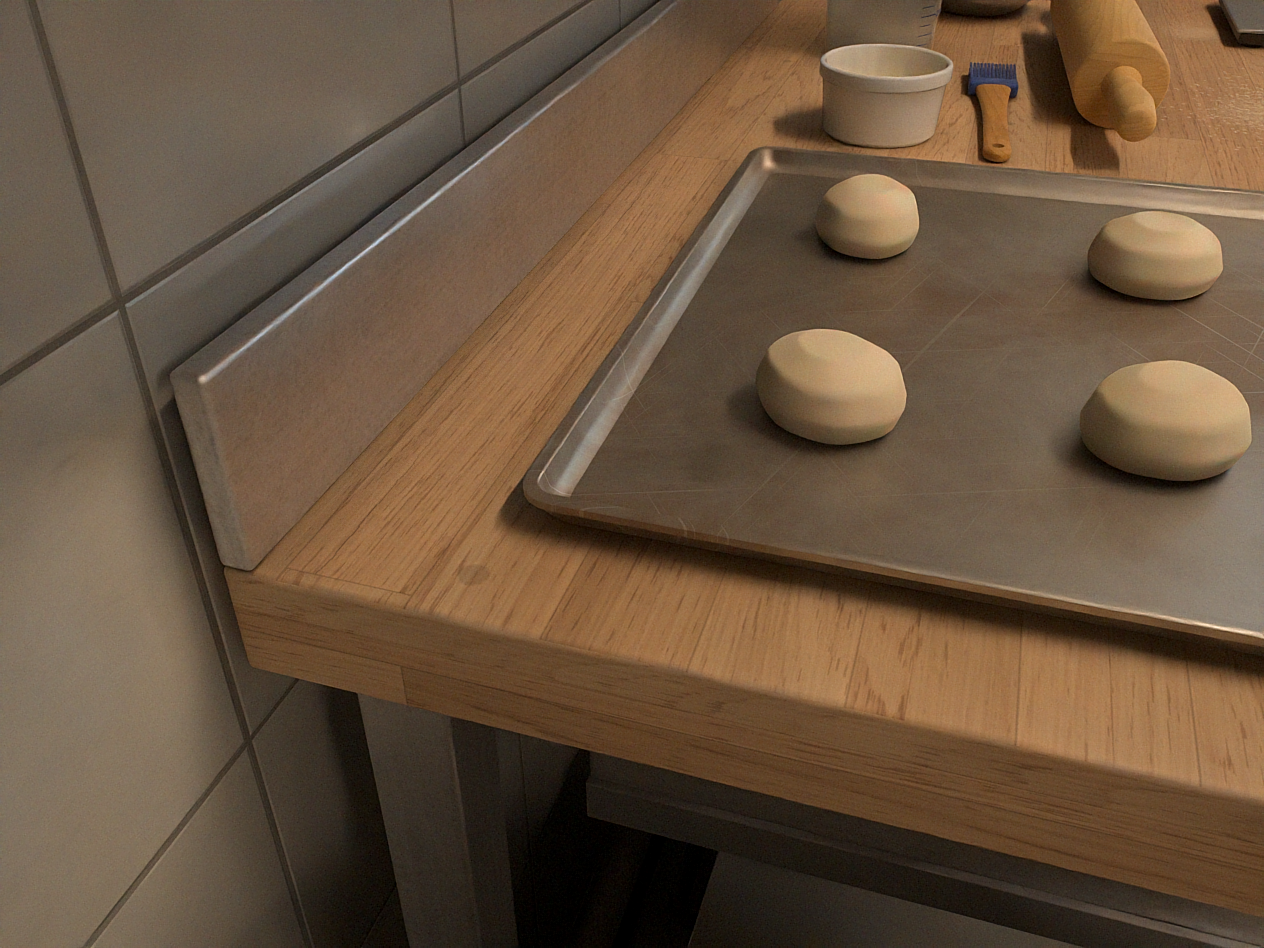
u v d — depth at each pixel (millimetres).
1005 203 664
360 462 454
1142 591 377
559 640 367
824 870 500
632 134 730
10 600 328
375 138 479
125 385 359
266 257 419
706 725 365
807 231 634
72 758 365
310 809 526
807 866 502
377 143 482
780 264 597
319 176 444
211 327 395
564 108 607
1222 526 406
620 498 425
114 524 365
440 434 471
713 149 762
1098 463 440
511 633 371
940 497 423
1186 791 317
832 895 715
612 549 406
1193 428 413
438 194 484
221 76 378
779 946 687
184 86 362
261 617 408
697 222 657
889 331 533
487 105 579
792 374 447
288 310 391
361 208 478
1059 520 410
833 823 488
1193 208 650
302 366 404
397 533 415
